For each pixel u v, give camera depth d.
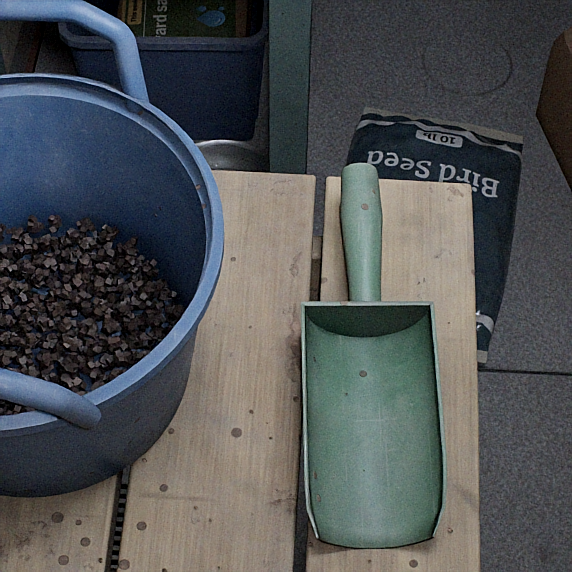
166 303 0.745
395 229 0.780
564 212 1.862
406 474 0.679
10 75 0.677
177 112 1.879
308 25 1.338
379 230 0.735
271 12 1.326
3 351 0.695
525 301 1.774
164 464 0.691
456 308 0.748
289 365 0.726
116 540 1.572
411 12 2.098
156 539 0.666
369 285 0.715
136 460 0.693
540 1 2.116
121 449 0.654
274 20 1.335
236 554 0.662
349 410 0.706
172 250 0.712
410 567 0.657
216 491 0.682
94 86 0.679
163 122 0.666
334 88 2.001
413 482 0.674
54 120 0.697
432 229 0.780
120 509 1.595
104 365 0.704
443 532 0.668
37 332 0.724
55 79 0.682
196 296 0.596
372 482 0.683
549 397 1.687
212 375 0.723
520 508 1.597
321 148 1.931
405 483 0.677
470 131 1.860
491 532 1.579
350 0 2.115
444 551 0.662
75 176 0.727
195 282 0.675
